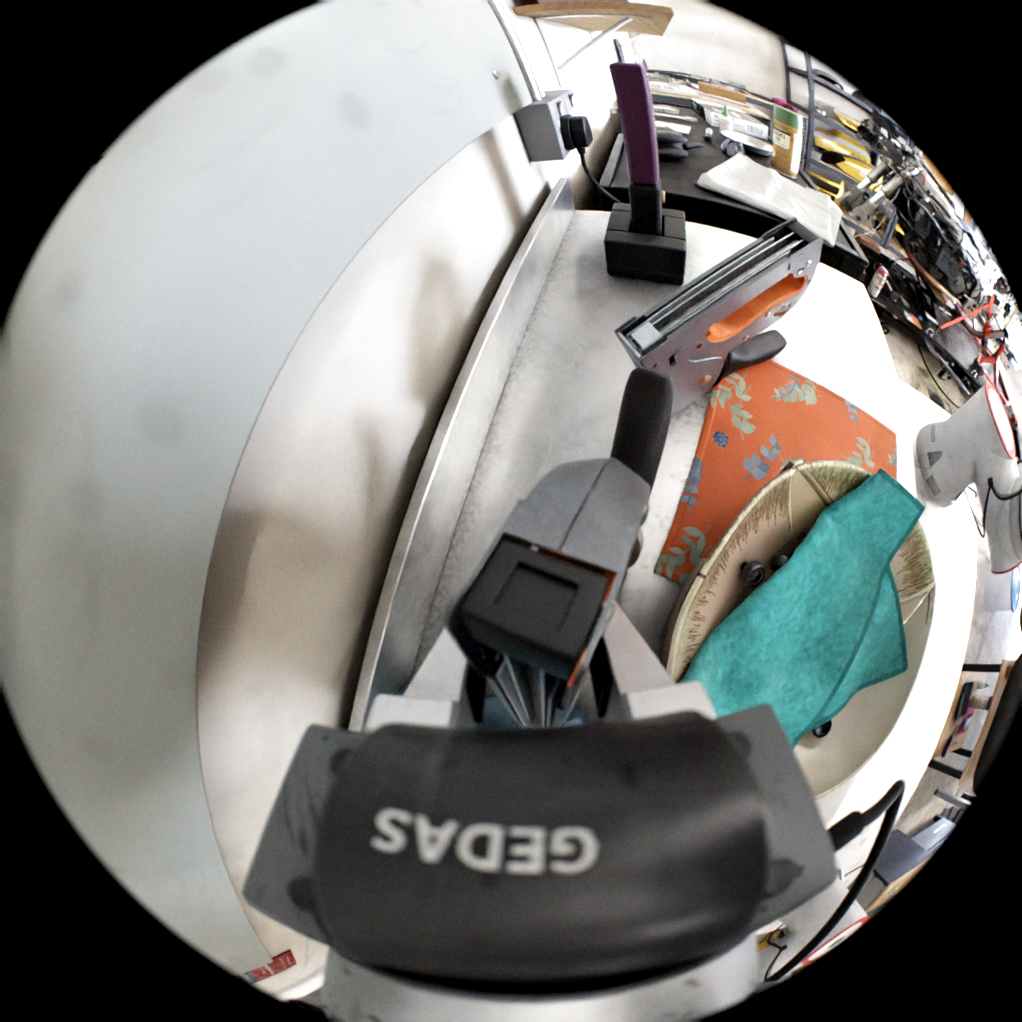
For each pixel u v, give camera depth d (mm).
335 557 202
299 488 165
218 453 89
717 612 199
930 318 578
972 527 197
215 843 64
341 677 222
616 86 106
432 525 254
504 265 299
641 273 298
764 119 384
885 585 149
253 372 94
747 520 181
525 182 276
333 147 71
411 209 166
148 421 60
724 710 169
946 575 220
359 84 52
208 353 74
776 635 177
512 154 232
